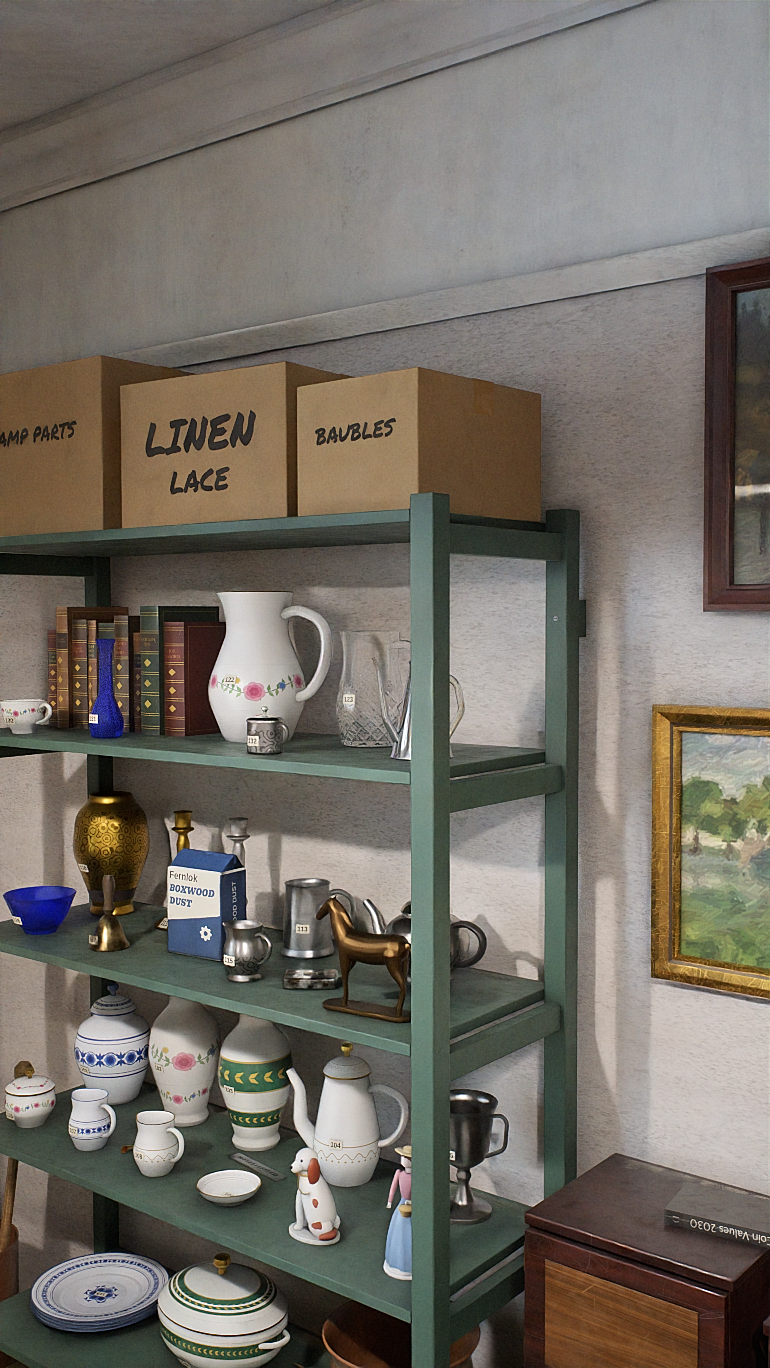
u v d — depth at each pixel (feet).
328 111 7.837
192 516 6.906
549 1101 6.877
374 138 7.630
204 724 7.887
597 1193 6.258
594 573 6.846
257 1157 7.779
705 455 6.292
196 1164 7.681
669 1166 6.714
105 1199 9.204
